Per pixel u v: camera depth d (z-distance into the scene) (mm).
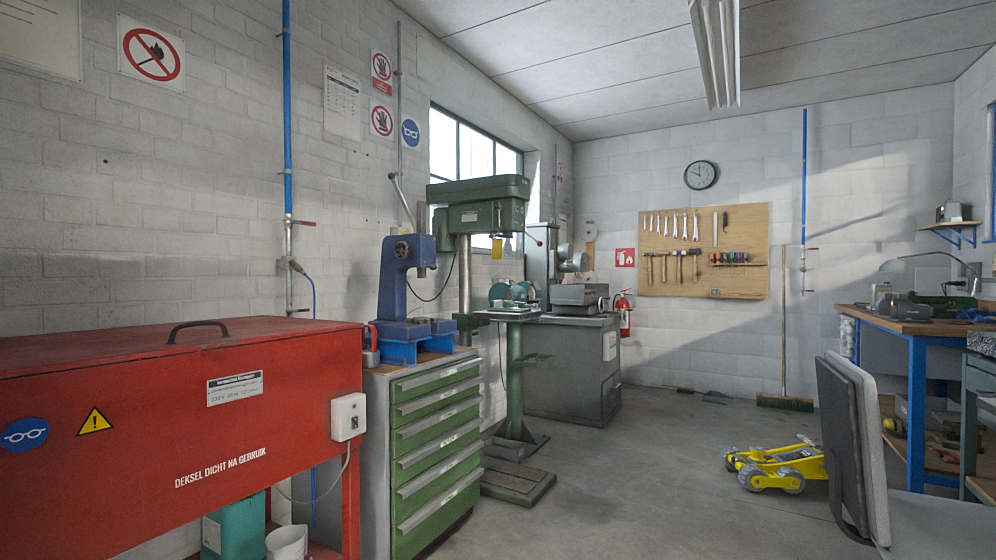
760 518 2001
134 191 1318
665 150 4231
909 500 1282
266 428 1094
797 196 3697
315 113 1874
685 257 4122
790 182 3721
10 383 710
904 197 3351
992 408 1300
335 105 1959
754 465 2262
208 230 1501
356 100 2065
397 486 1530
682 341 4182
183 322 1388
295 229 1794
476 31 2537
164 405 900
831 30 2532
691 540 1837
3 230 1085
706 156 4049
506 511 2063
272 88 1705
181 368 927
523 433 2869
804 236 3614
